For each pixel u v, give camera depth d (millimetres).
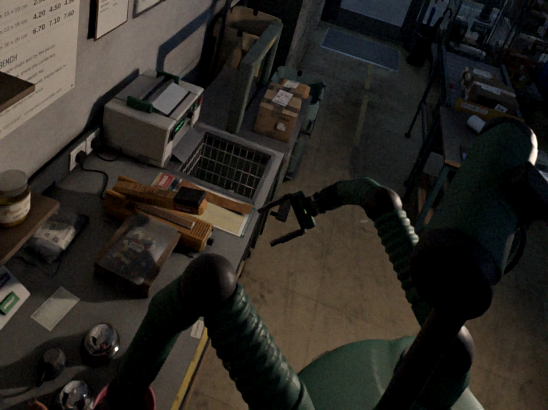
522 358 2422
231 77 2756
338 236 2853
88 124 1838
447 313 516
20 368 1157
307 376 967
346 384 968
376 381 987
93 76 1754
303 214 1431
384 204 1133
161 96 1916
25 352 1190
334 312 2400
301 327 2287
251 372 721
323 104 4159
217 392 1951
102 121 1874
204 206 1537
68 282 1375
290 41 3386
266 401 722
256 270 2509
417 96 4721
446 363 935
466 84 3201
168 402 1168
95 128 1829
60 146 1686
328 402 929
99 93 1844
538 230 3343
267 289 2425
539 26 4693
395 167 3597
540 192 604
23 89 911
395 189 3368
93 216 1595
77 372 1179
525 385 2297
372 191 1171
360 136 3855
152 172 1838
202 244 1544
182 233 1554
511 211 594
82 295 1351
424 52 5310
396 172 3546
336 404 929
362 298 2511
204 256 769
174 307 752
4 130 1348
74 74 1614
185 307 750
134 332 1295
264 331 761
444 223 553
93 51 1696
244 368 724
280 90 2445
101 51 1752
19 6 1243
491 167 646
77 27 1539
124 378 803
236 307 741
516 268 2968
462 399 996
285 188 3111
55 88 1529
